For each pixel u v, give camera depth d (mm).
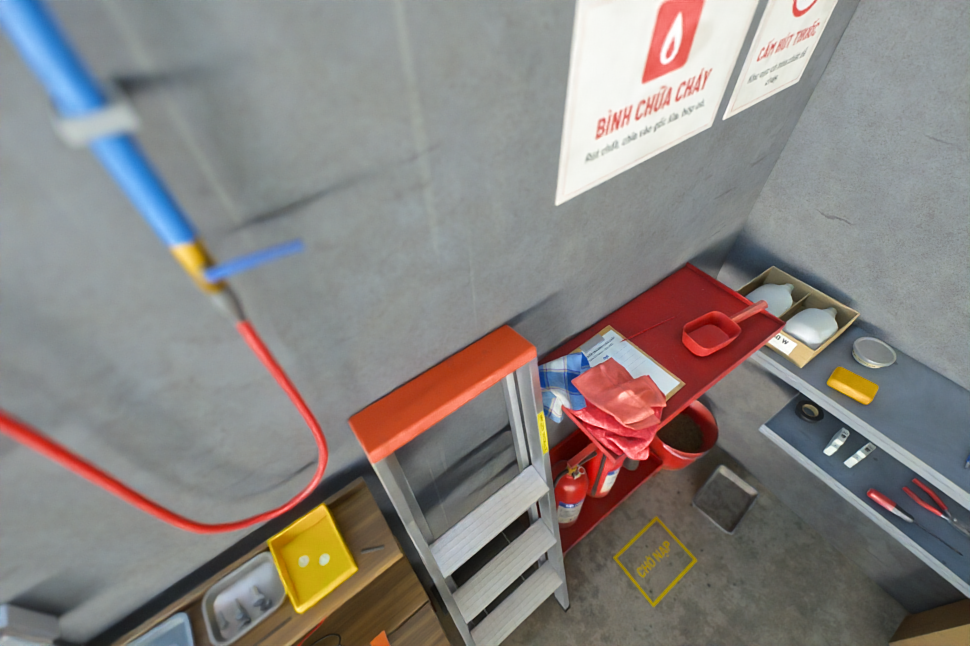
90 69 354
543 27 568
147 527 680
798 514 1870
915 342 1235
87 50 347
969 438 1108
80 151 379
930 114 1007
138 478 615
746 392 1776
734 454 2001
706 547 1804
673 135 887
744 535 1831
